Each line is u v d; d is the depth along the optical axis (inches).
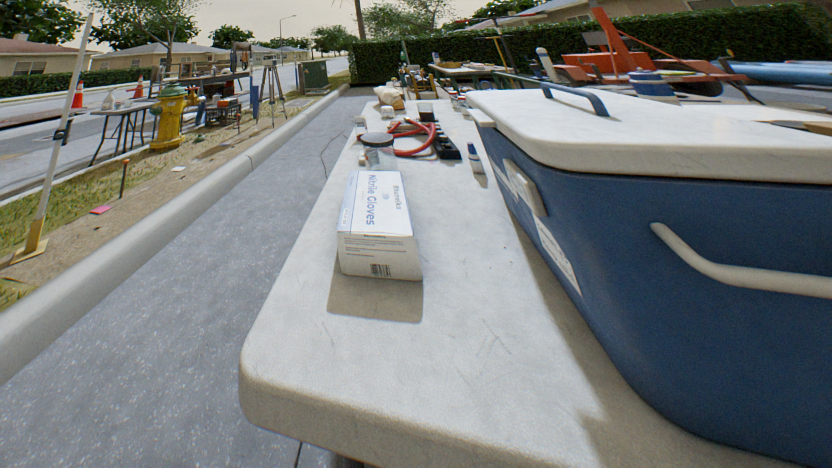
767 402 7.49
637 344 8.64
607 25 141.44
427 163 27.46
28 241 43.77
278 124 117.76
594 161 10.14
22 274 39.15
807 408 7.28
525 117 14.43
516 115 14.95
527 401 8.78
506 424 8.29
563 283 12.21
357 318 11.94
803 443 7.15
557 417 8.36
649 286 8.79
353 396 9.23
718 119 11.95
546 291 12.57
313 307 12.61
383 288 13.35
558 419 8.32
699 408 7.80
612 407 8.50
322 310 12.43
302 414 9.18
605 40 163.26
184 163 79.00
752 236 8.44
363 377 9.75
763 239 8.36
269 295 13.45
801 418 7.26
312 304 12.76
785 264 8.09
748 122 11.32
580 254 9.94
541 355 10.03
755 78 145.88
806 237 8.12
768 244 8.30
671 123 11.87
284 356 10.62
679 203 9.13
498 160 17.76
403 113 49.79
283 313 12.42
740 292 8.19
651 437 7.81
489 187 22.02
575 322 11.11
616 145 10.17
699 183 9.15
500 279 13.38
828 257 7.90
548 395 8.89
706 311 8.28
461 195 21.14
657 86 25.76
